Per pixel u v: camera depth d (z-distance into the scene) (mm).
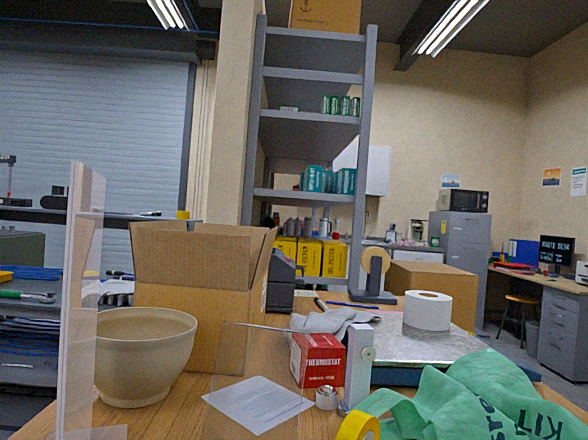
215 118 1401
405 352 632
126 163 4466
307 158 2649
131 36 4164
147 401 500
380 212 4645
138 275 618
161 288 620
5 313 1093
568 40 4001
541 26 3923
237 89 1403
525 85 4688
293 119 1560
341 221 4632
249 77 1445
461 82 4663
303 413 518
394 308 1177
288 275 1018
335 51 1667
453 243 4047
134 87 4461
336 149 2197
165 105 4473
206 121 4573
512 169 4691
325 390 539
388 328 766
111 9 4076
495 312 4621
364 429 386
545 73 4363
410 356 615
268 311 1035
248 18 1402
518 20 3854
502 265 3994
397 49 4636
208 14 4109
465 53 4662
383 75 4633
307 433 470
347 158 4304
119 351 459
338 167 4301
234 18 1400
